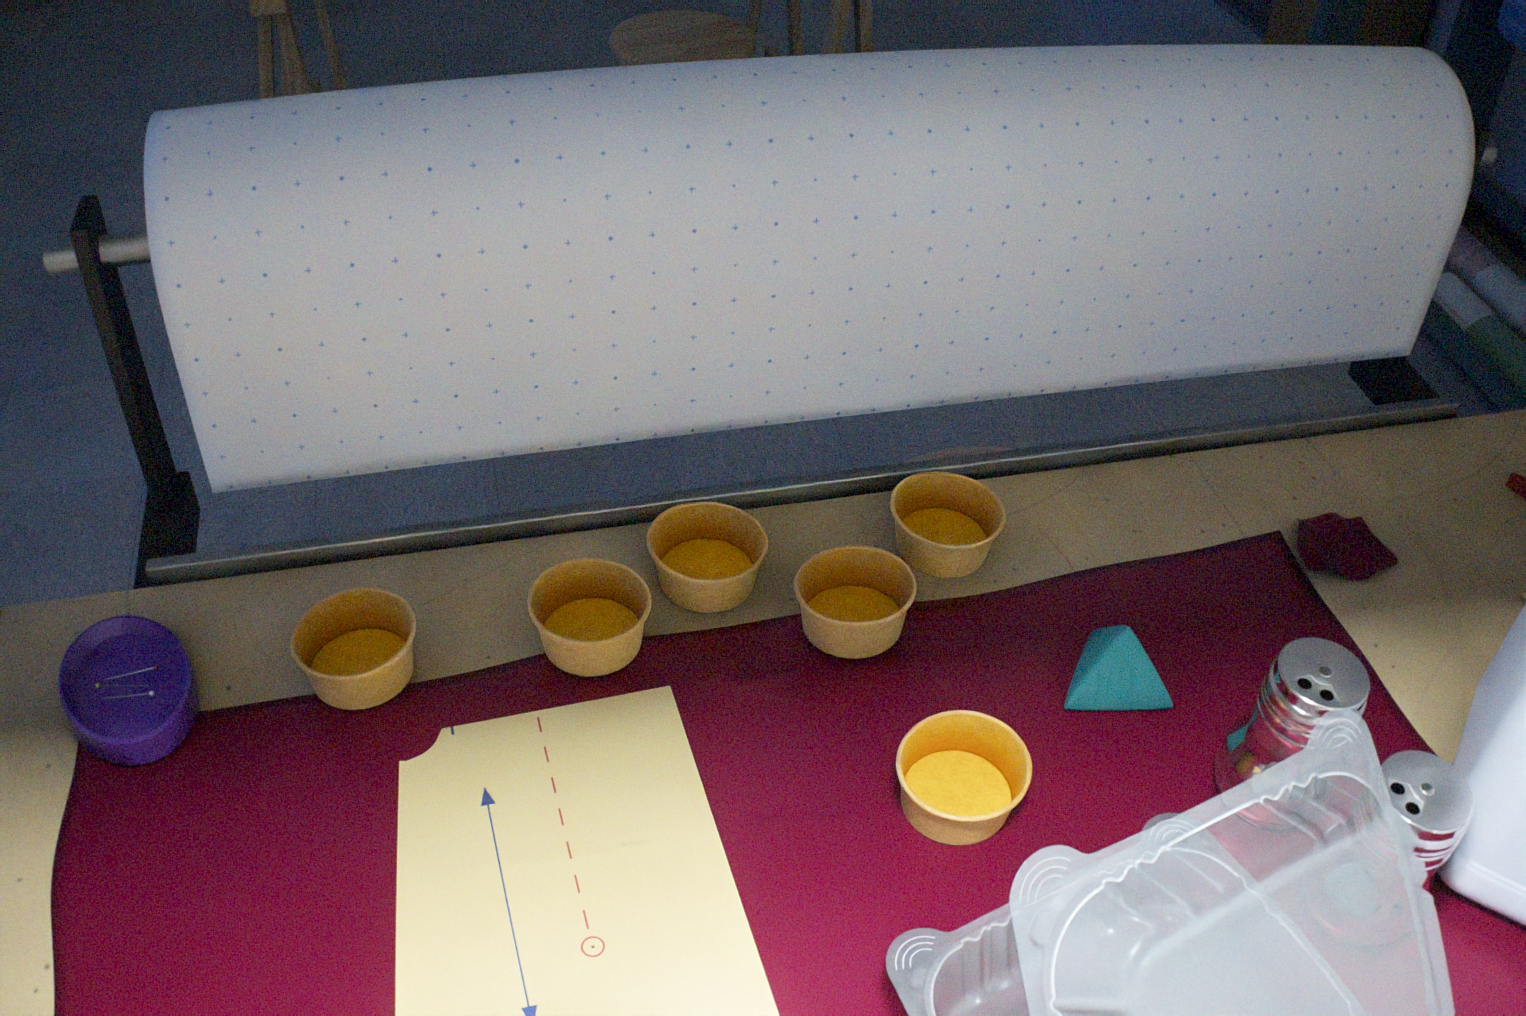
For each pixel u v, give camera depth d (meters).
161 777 0.731
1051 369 0.948
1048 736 0.791
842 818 0.741
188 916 0.667
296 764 0.746
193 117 0.753
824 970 0.670
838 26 2.362
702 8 3.888
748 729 0.784
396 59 3.548
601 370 0.855
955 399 0.945
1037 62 0.860
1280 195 0.894
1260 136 0.876
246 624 0.823
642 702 0.793
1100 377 0.965
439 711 0.779
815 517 0.924
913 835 0.735
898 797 0.753
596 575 0.839
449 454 0.869
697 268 0.821
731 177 0.800
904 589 0.843
